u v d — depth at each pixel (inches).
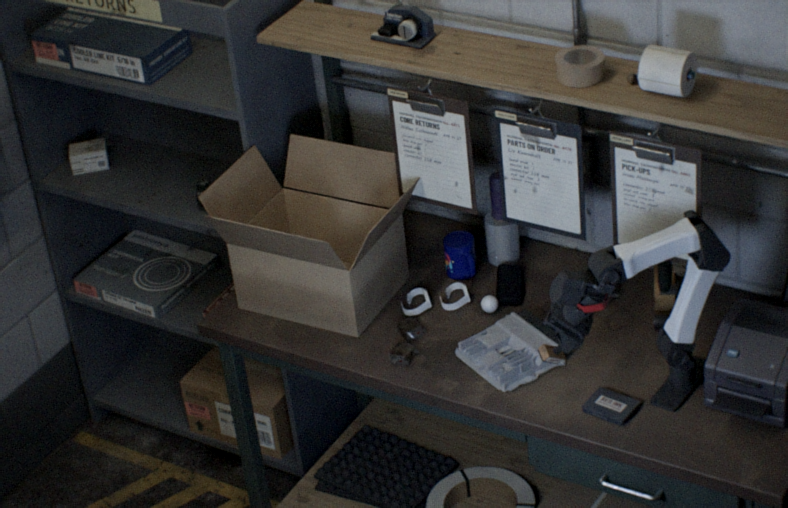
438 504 182.86
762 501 144.74
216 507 202.81
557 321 150.68
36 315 206.29
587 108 167.81
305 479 192.04
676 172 151.55
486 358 162.24
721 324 152.88
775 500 143.87
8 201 197.64
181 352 222.36
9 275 200.46
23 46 191.81
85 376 214.52
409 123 165.46
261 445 203.36
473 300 171.79
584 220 160.17
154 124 201.86
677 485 149.99
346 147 174.46
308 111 184.84
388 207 172.69
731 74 156.70
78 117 202.84
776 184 160.34
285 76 179.53
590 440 152.14
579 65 155.07
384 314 171.34
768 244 164.46
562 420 154.85
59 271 205.83
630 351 162.24
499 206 173.15
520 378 159.88
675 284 164.09
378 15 172.31
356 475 188.39
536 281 173.40
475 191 165.62
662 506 152.36
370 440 193.64
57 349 211.14
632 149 152.86
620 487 152.03
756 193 162.13
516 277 172.69
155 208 191.21
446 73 160.69
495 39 165.33
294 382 194.35
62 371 212.89
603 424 153.78
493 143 176.45
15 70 190.48
